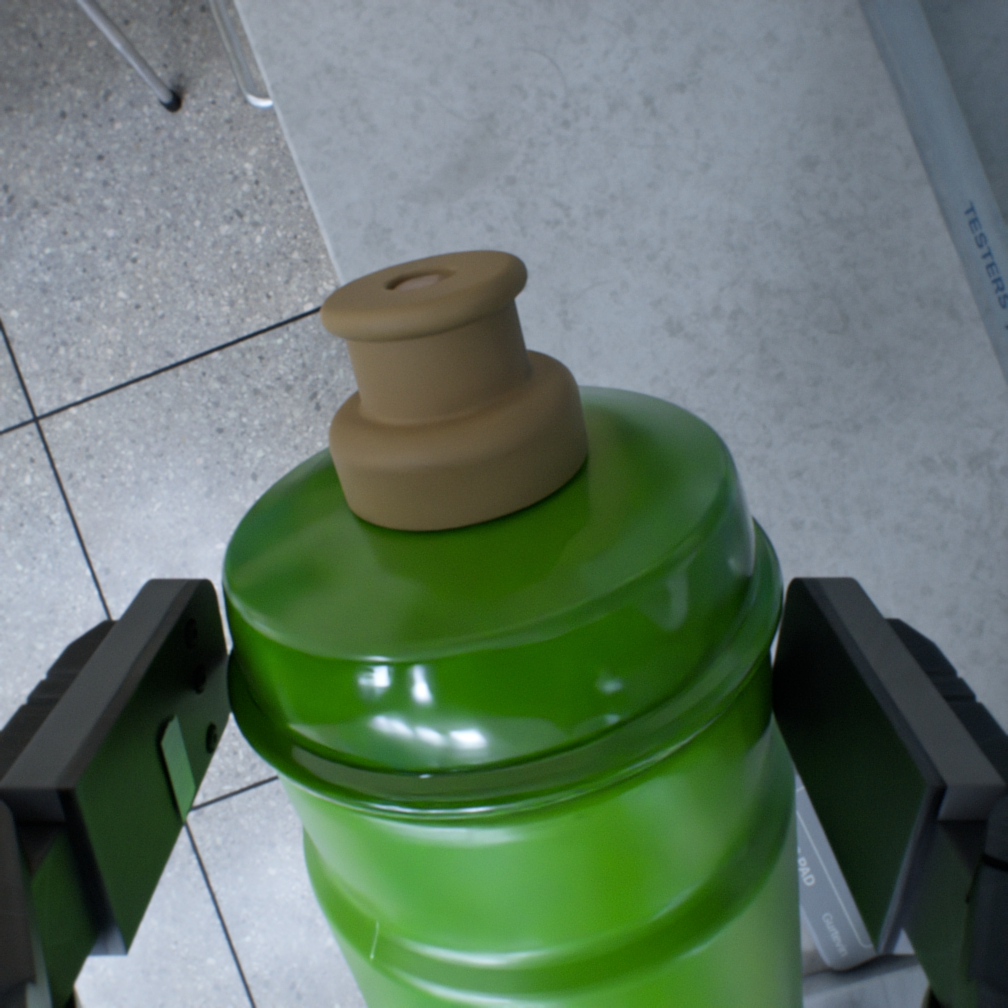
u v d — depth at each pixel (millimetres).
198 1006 1295
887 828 78
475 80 387
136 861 82
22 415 1306
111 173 1304
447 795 80
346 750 84
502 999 95
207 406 1298
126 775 80
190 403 1299
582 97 386
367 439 89
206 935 1296
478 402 88
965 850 69
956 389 381
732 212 384
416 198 387
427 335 84
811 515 382
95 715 78
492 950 95
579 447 94
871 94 382
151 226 1302
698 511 87
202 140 1300
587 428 106
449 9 387
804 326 383
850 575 382
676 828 90
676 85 385
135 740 82
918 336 381
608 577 79
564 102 386
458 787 80
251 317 1297
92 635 97
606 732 81
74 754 74
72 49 1306
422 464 85
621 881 90
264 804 1294
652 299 385
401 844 87
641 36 385
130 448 1301
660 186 385
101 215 1304
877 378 382
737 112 384
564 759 80
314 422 1294
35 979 54
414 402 87
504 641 76
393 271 96
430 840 85
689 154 384
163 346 1300
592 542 84
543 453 88
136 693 82
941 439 381
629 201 385
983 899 59
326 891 110
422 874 89
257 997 1293
